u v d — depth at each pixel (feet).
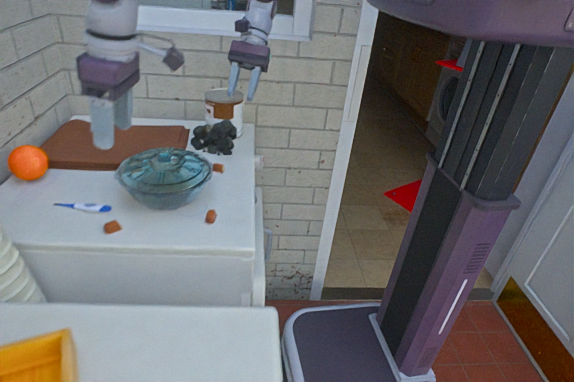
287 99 3.929
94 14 1.557
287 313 5.404
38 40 3.190
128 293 2.465
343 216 7.506
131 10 1.609
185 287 2.462
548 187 4.978
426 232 3.271
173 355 1.677
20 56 2.943
